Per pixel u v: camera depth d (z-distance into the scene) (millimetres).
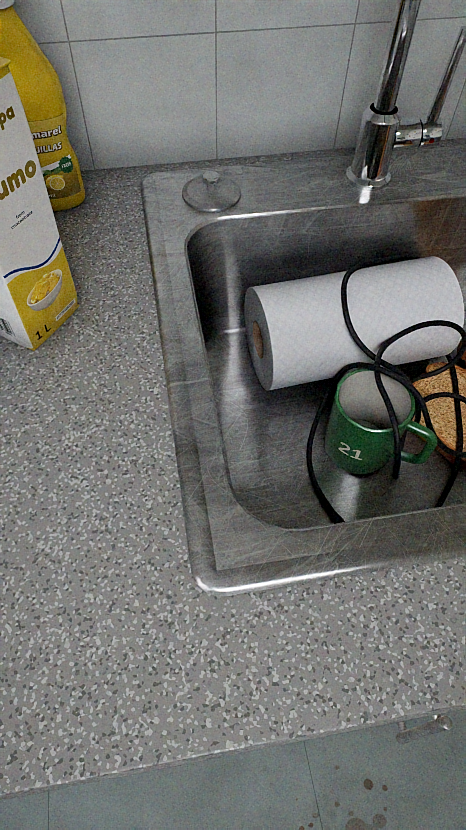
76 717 343
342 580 394
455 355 738
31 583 390
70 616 378
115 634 372
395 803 1063
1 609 380
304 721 343
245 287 706
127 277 570
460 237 702
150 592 388
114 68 593
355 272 654
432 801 1065
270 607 383
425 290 635
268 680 356
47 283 487
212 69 610
